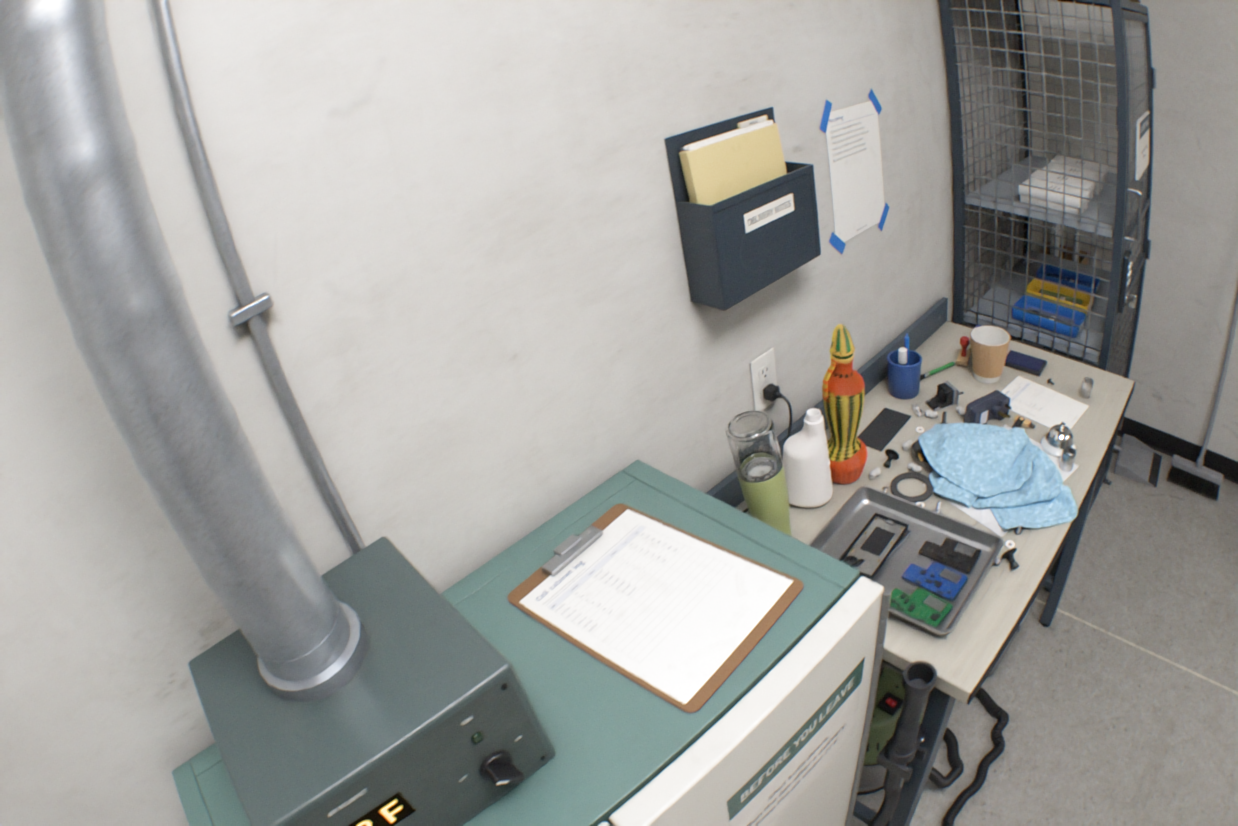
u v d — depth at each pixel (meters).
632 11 0.867
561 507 1.077
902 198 1.503
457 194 0.800
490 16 0.738
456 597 0.930
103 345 0.392
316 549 0.814
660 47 0.921
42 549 0.556
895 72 1.346
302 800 0.493
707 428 1.257
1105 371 1.462
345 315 0.755
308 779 0.512
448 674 0.602
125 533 0.630
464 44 0.732
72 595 0.592
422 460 0.886
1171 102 1.691
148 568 0.659
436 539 0.937
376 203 0.735
